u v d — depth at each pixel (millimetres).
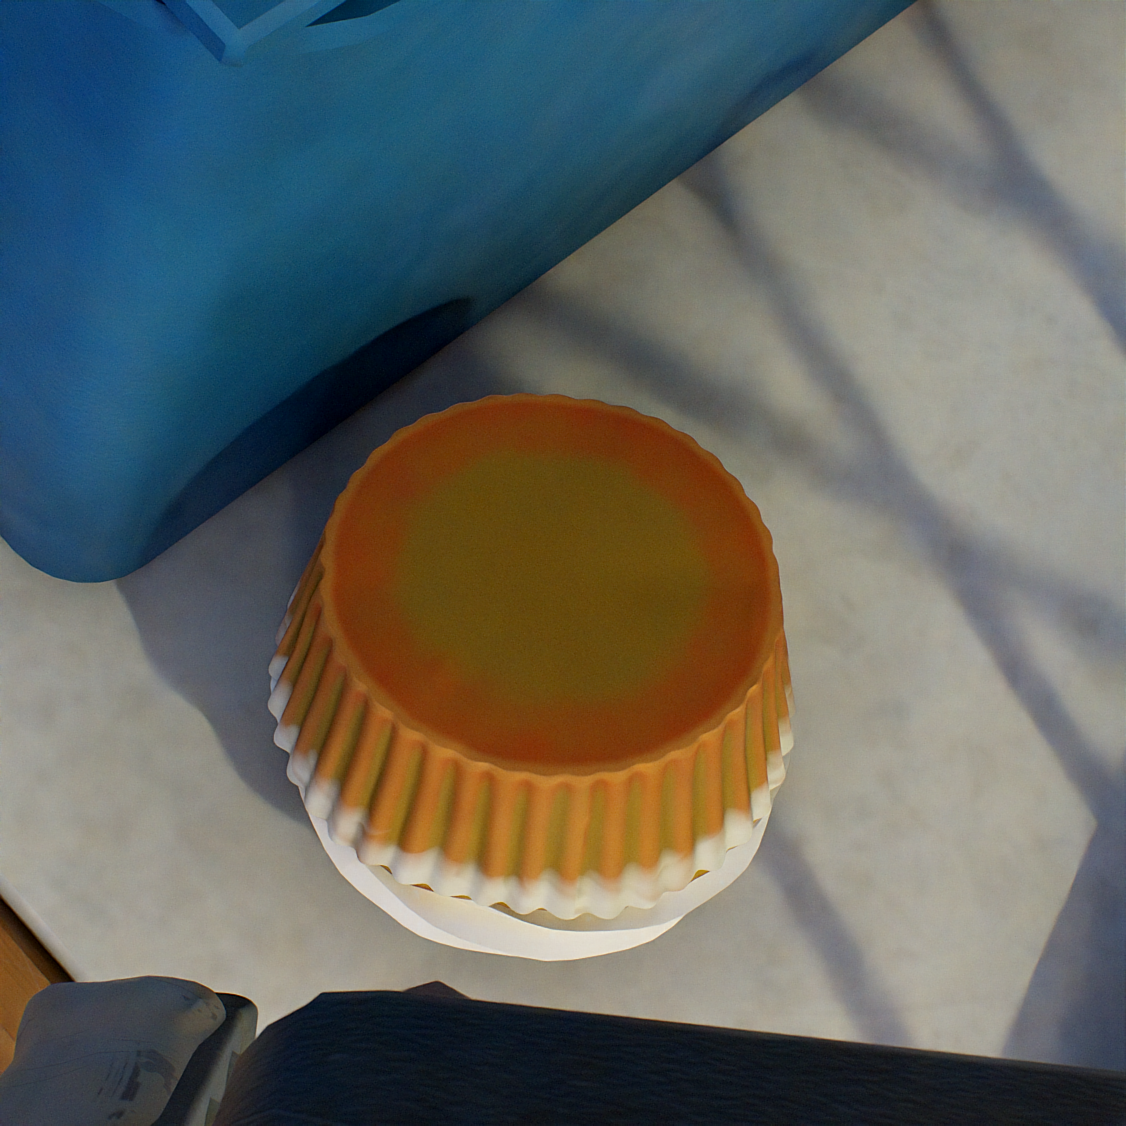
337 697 308
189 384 299
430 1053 54
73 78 250
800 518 385
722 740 305
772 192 406
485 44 278
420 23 259
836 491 388
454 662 304
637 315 391
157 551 348
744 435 388
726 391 390
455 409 324
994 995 363
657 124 361
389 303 333
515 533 315
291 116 253
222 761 348
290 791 348
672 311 393
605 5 299
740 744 310
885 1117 53
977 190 417
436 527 314
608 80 325
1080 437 403
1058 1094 56
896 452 394
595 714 301
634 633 308
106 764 344
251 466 348
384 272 320
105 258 271
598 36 307
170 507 335
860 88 419
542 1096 52
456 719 300
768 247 402
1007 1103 55
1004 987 364
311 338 320
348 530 313
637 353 389
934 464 394
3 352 306
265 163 258
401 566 311
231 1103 53
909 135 417
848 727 373
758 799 323
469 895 316
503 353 383
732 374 392
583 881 312
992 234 414
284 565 361
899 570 386
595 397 384
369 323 334
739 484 322
